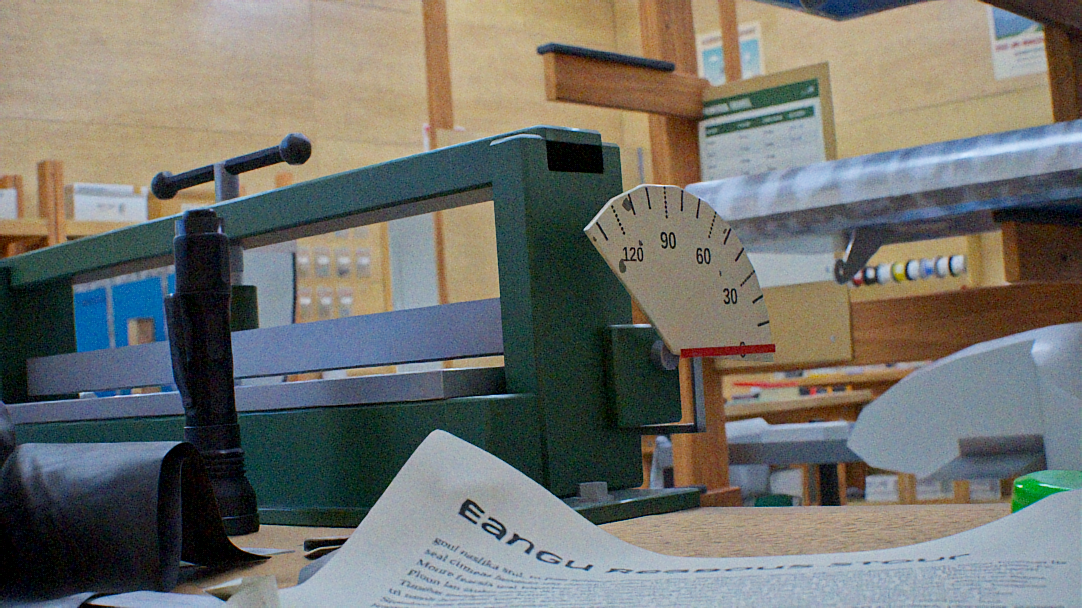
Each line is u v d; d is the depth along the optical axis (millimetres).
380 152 7813
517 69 8598
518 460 620
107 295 3306
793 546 442
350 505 671
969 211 1533
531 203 635
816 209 1644
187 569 521
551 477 630
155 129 6838
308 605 362
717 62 8703
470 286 5276
